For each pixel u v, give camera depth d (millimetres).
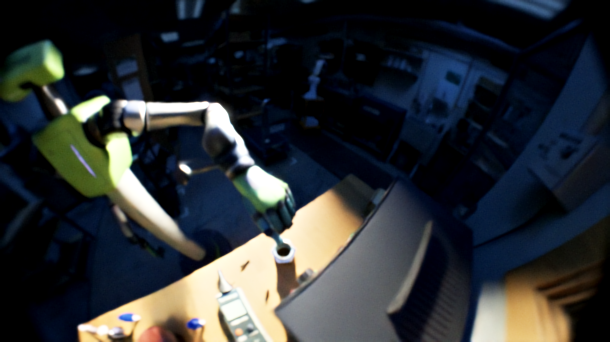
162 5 747
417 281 125
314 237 387
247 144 2208
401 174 2079
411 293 113
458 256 139
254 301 235
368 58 2092
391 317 95
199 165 1828
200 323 147
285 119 3274
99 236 587
